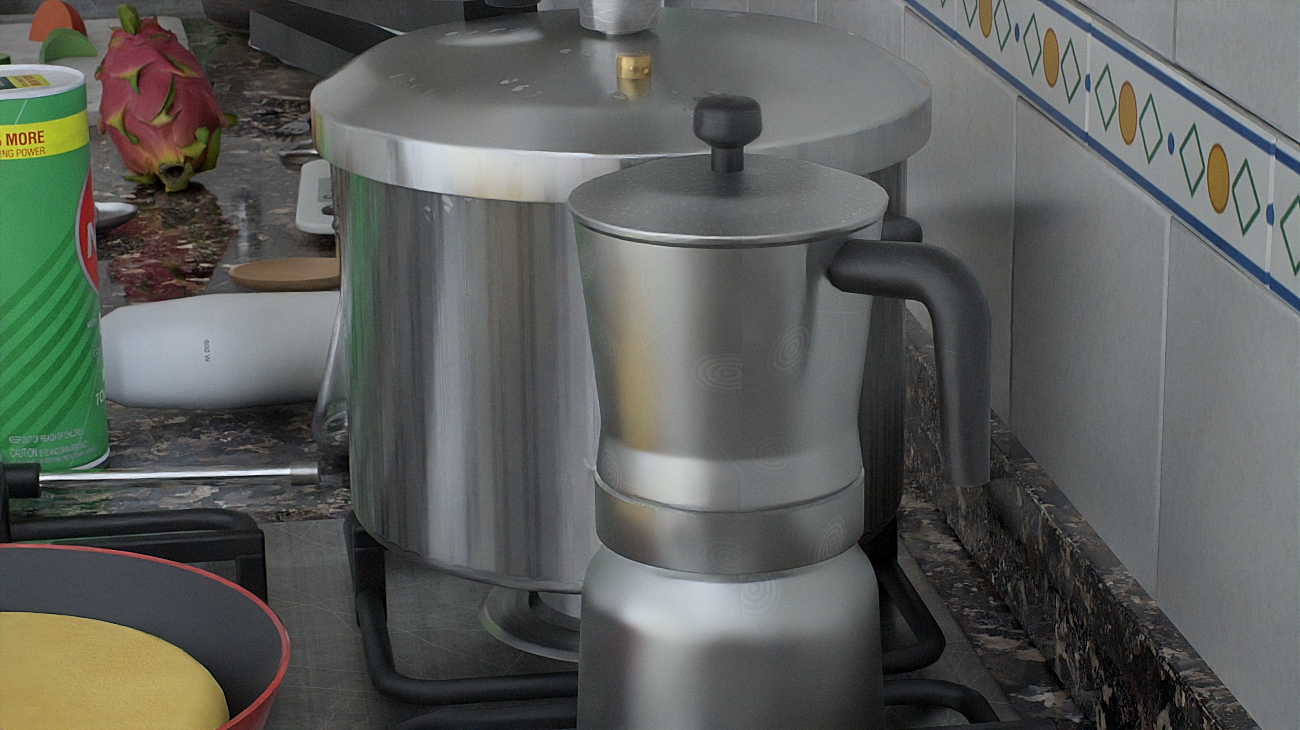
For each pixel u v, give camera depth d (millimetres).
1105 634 1140
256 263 1767
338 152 1161
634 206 960
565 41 1189
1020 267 1280
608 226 954
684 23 1220
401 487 1185
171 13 2543
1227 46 1010
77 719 980
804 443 973
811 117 1129
